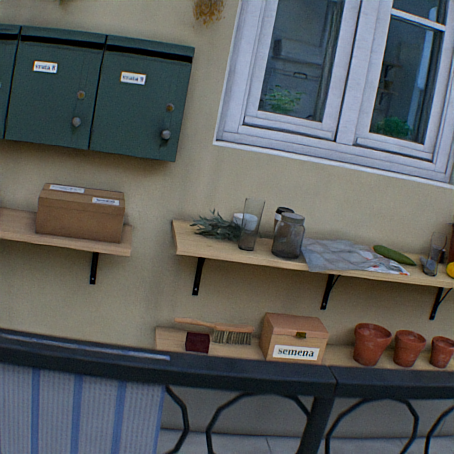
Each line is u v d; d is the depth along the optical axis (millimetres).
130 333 2068
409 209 2076
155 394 649
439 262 2051
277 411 2237
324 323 2162
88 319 2032
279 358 1962
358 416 2303
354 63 1957
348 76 1974
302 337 1925
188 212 1969
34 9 1702
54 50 1642
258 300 2097
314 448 698
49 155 1850
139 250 1984
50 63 1651
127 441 659
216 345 2014
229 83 1910
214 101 1874
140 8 1753
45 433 644
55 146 1844
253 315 2112
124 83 1703
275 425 2256
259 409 2222
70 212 1686
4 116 1677
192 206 1965
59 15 1721
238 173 1954
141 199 1935
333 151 2025
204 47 1818
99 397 642
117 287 2012
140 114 1737
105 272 1990
